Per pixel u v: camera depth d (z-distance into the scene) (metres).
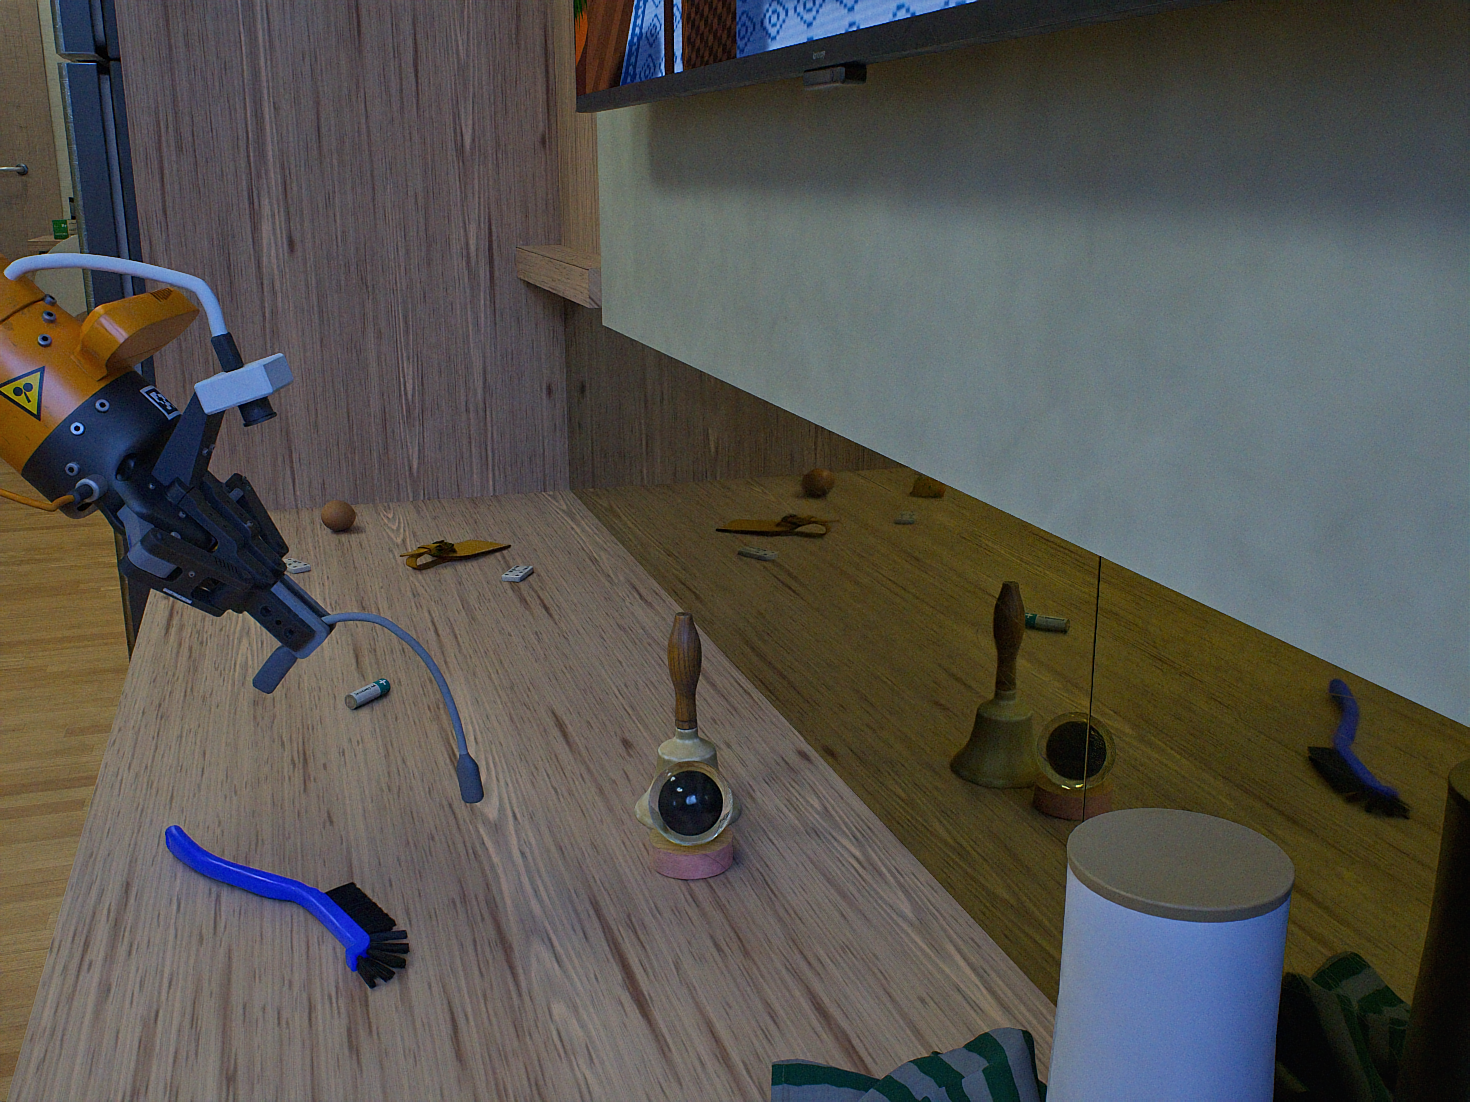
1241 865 0.542
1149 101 0.594
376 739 1.247
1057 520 0.694
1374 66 0.473
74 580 3.669
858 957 0.901
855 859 1.028
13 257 6.674
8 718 2.746
